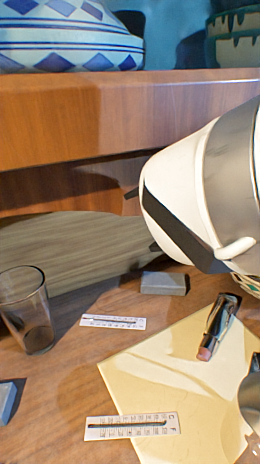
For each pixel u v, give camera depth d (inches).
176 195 4.71
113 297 21.77
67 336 18.56
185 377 15.77
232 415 11.21
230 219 3.49
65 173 6.41
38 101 4.68
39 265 19.85
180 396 14.83
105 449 12.80
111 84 5.10
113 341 18.11
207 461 12.28
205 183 3.68
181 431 13.35
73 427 13.65
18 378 16.00
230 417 11.46
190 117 6.21
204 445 12.82
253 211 3.21
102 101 5.16
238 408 10.55
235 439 11.01
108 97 5.17
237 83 6.31
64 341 18.21
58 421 13.91
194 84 5.84
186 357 16.90
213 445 12.81
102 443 13.02
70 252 20.52
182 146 4.69
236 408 10.77
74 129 5.19
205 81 5.93
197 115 6.26
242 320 19.31
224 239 3.74
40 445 13.02
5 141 4.76
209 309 20.32
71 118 5.06
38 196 6.39
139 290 22.40
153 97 5.57
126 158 6.93
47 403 14.71
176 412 14.06
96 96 5.06
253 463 10.38
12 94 4.46
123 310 20.52
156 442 12.98
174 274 22.57
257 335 18.16
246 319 19.38
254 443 9.99
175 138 6.31
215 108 6.39
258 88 6.66
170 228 4.80
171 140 6.29
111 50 7.06
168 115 5.93
